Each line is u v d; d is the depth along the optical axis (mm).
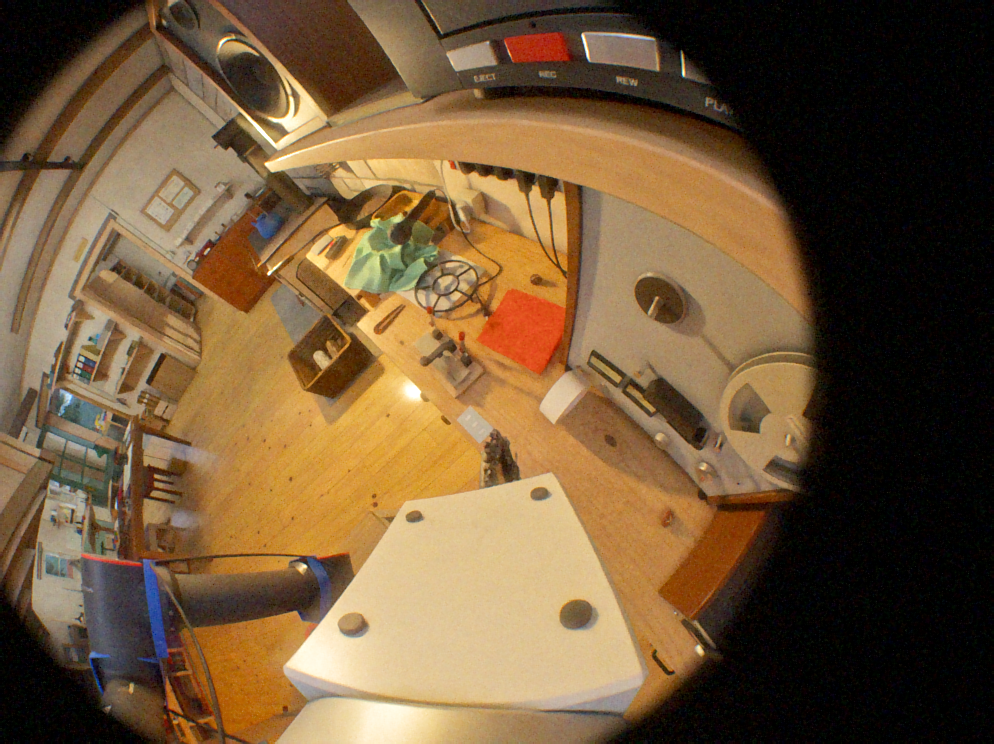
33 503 777
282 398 2047
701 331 129
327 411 1749
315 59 166
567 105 55
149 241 2168
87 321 2092
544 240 567
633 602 204
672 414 200
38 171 442
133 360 2769
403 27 52
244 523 1727
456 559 57
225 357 2952
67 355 2053
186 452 2661
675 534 215
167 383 3180
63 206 1001
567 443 399
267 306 2864
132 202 1789
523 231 608
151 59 609
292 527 1504
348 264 891
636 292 180
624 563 251
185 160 1879
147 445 3726
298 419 1860
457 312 634
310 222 1390
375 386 1634
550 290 526
